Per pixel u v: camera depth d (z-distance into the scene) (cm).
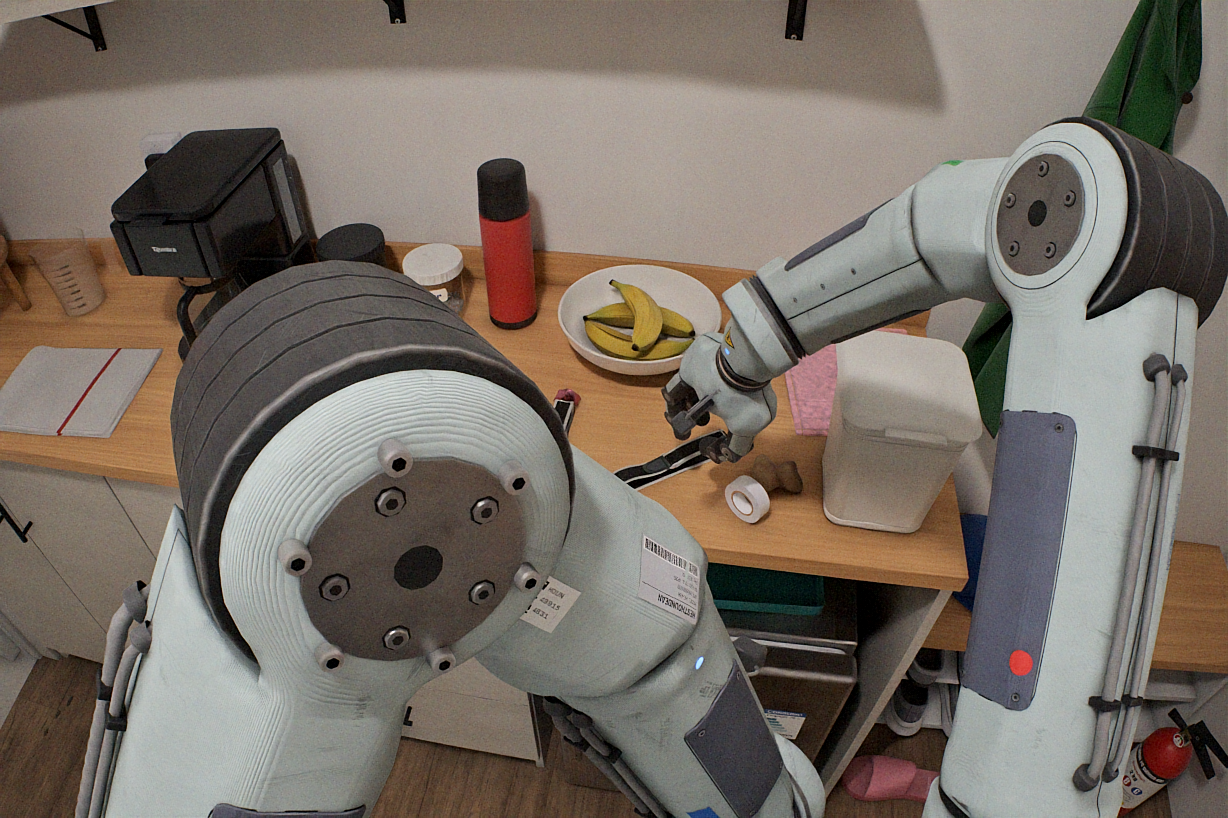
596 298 124.4
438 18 103.9
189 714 20.1
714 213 121.3
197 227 98.4
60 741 171.0
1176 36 72.2
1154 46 76.5
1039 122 99.2
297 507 16.9
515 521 20.0
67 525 128.9
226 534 16.9
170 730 20.4
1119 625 30.4
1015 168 34.3
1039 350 33.2
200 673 19.8
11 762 166.1
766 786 39.3
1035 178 32.8
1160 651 136.1
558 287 134.4
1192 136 93.8
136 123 121.9
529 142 117.2
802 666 118.0
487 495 19.2
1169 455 29.9
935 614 104.7
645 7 99.0
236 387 18.0
